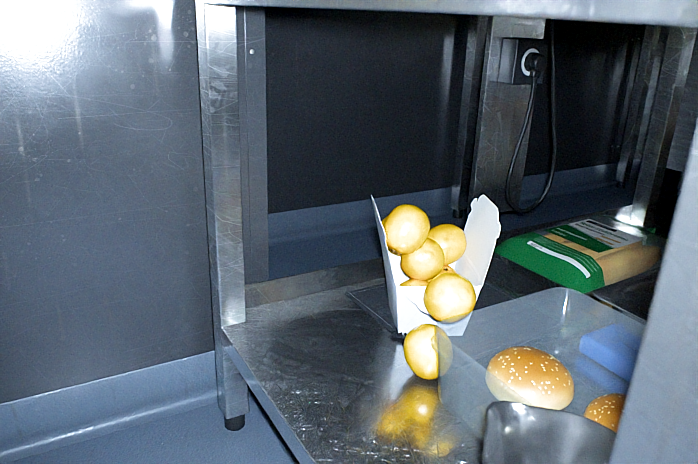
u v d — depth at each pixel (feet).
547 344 2.692
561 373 2.209
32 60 2.282
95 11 2.337
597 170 7.545
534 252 3.269
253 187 2.965
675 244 0.714
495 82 3.621
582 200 7.047
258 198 3.001
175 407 3.142
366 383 2.365
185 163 2.747
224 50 2.304
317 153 5.345
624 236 3.432
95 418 2.949
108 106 2.487
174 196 2.775
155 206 2.744
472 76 5.668
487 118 3.689
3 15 2.179
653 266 3.591
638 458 0.809
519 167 3.993
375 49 5.280
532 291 3.207
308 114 5.163
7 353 2.619
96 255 2.679
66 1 2.272
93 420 2.945
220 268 2.628
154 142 2.640
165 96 2.595
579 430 1.513
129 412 3.033
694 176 0.680
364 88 5.362
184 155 2.732
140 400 3.048
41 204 2.482
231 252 2.628
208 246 2.955
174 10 2.490
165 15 2.478
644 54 7.002
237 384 2.897
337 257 5.165
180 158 2.727
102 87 2.449
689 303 0.709
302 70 4.990
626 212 4.336
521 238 3.393
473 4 0.957
